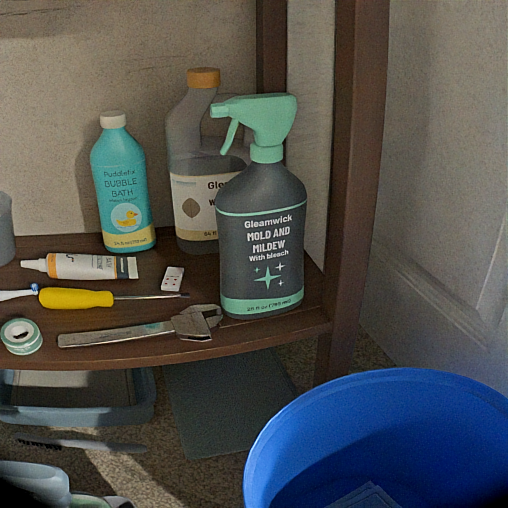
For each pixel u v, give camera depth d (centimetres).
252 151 43.4
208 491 36.6
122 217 57.2
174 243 62.5
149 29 63.9
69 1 58.9
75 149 63.7
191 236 58.3
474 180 46.2
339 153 42.0
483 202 44.7
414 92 56.6
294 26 69.5
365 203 41.9
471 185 46.7
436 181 53.0
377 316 66.5
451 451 31.3
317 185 78.4
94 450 40.9
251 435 45.7
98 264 51.5
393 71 60.8
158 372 60.6
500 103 42.0
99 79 62.9
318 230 80.6
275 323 45.3
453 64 48.9
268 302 45.6
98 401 51.1
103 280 51.6
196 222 57.9
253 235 43.0
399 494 33.9
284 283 45.7
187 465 41.1
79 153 64.1
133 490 34.8
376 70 39.0
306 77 72.4
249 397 54.3
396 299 61.2
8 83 58.0
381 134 40.7
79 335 39.4
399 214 61.1
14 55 57.6
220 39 67.8
